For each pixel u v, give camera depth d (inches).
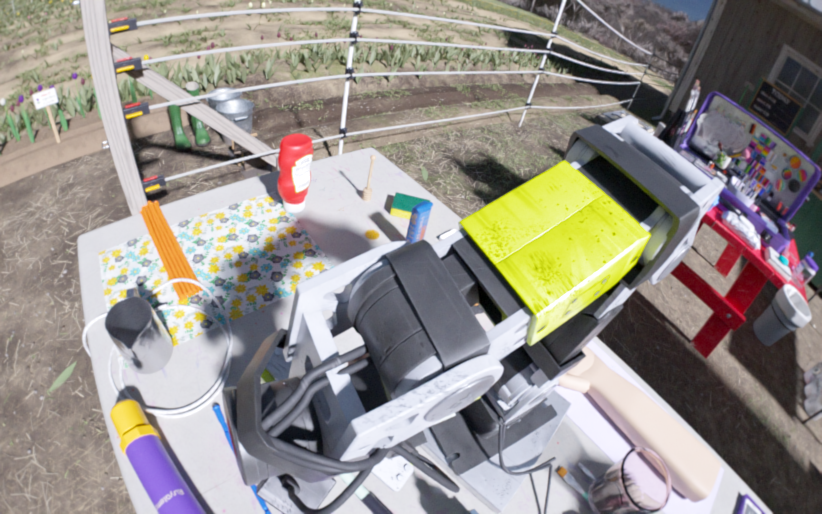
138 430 12.66
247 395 5.92
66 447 31.22
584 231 6.40
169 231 23.27
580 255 6.16
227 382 17.28
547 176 7.34
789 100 99.85
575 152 7.68
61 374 37.52
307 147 24.34
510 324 5.94
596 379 19.69
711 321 59.55
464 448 16.09
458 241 7.13
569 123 152.52
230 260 23.23
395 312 6.10
